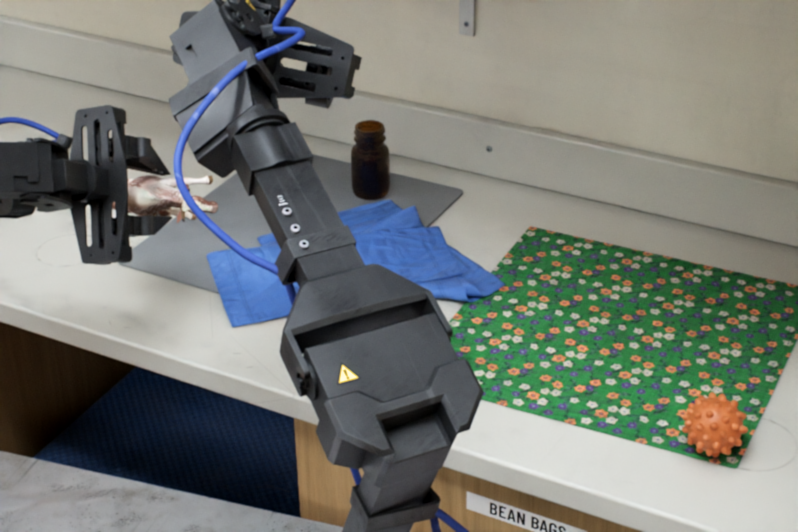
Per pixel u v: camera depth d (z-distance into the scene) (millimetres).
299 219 957
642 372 1479
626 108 1737
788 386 1456
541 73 1772
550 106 1787
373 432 856
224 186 1843
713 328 1545
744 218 1705
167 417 1982
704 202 1721
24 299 1625
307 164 988
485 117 1835
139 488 1462
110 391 2038
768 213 1687
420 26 1826
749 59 1632
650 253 1683
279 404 1475
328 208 967
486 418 1420
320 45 1149
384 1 1835
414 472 895
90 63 2109
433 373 887
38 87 2128
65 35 2107
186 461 1899
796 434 1389
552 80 1769
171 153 1933
